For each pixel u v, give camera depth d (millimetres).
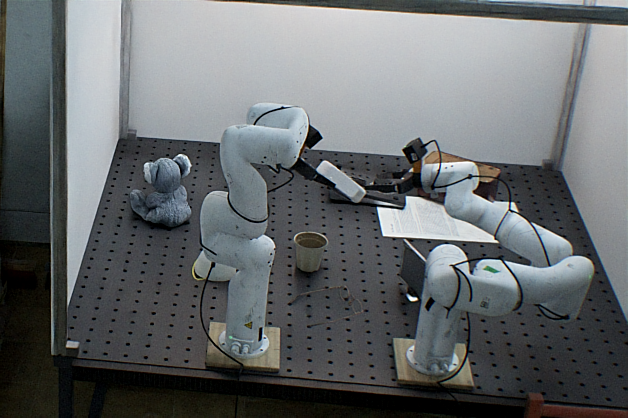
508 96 3946
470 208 3099
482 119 3992
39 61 4783
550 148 4008
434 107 3993
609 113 3519
